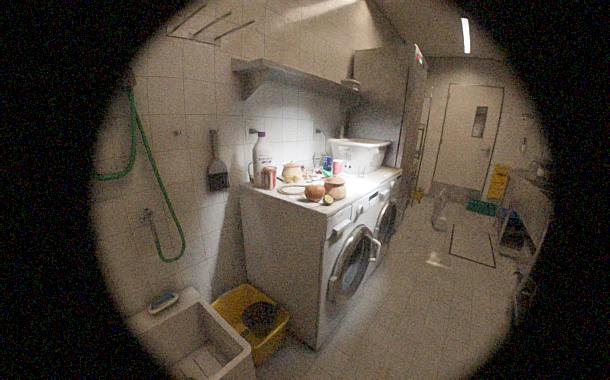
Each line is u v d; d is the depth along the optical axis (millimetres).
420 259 1943
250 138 1137
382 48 1605
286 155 1412
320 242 837
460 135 3359
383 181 1354
